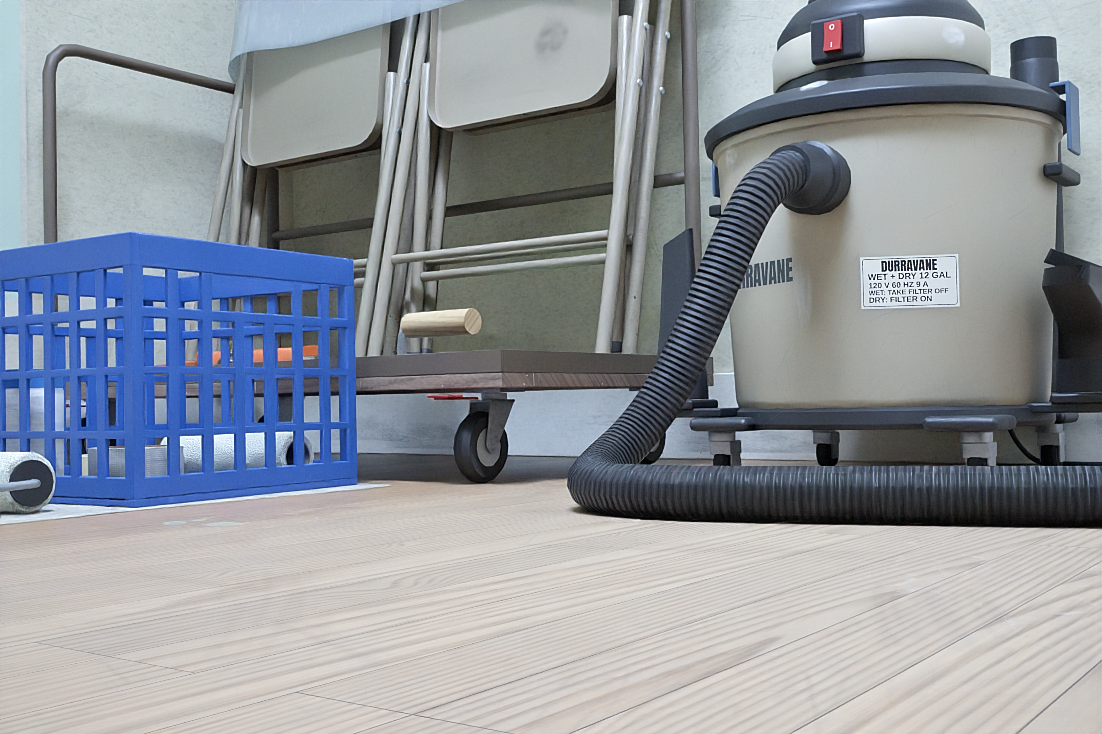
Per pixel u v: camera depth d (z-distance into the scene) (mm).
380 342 1899
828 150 1255
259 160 2238
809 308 1307
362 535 930
